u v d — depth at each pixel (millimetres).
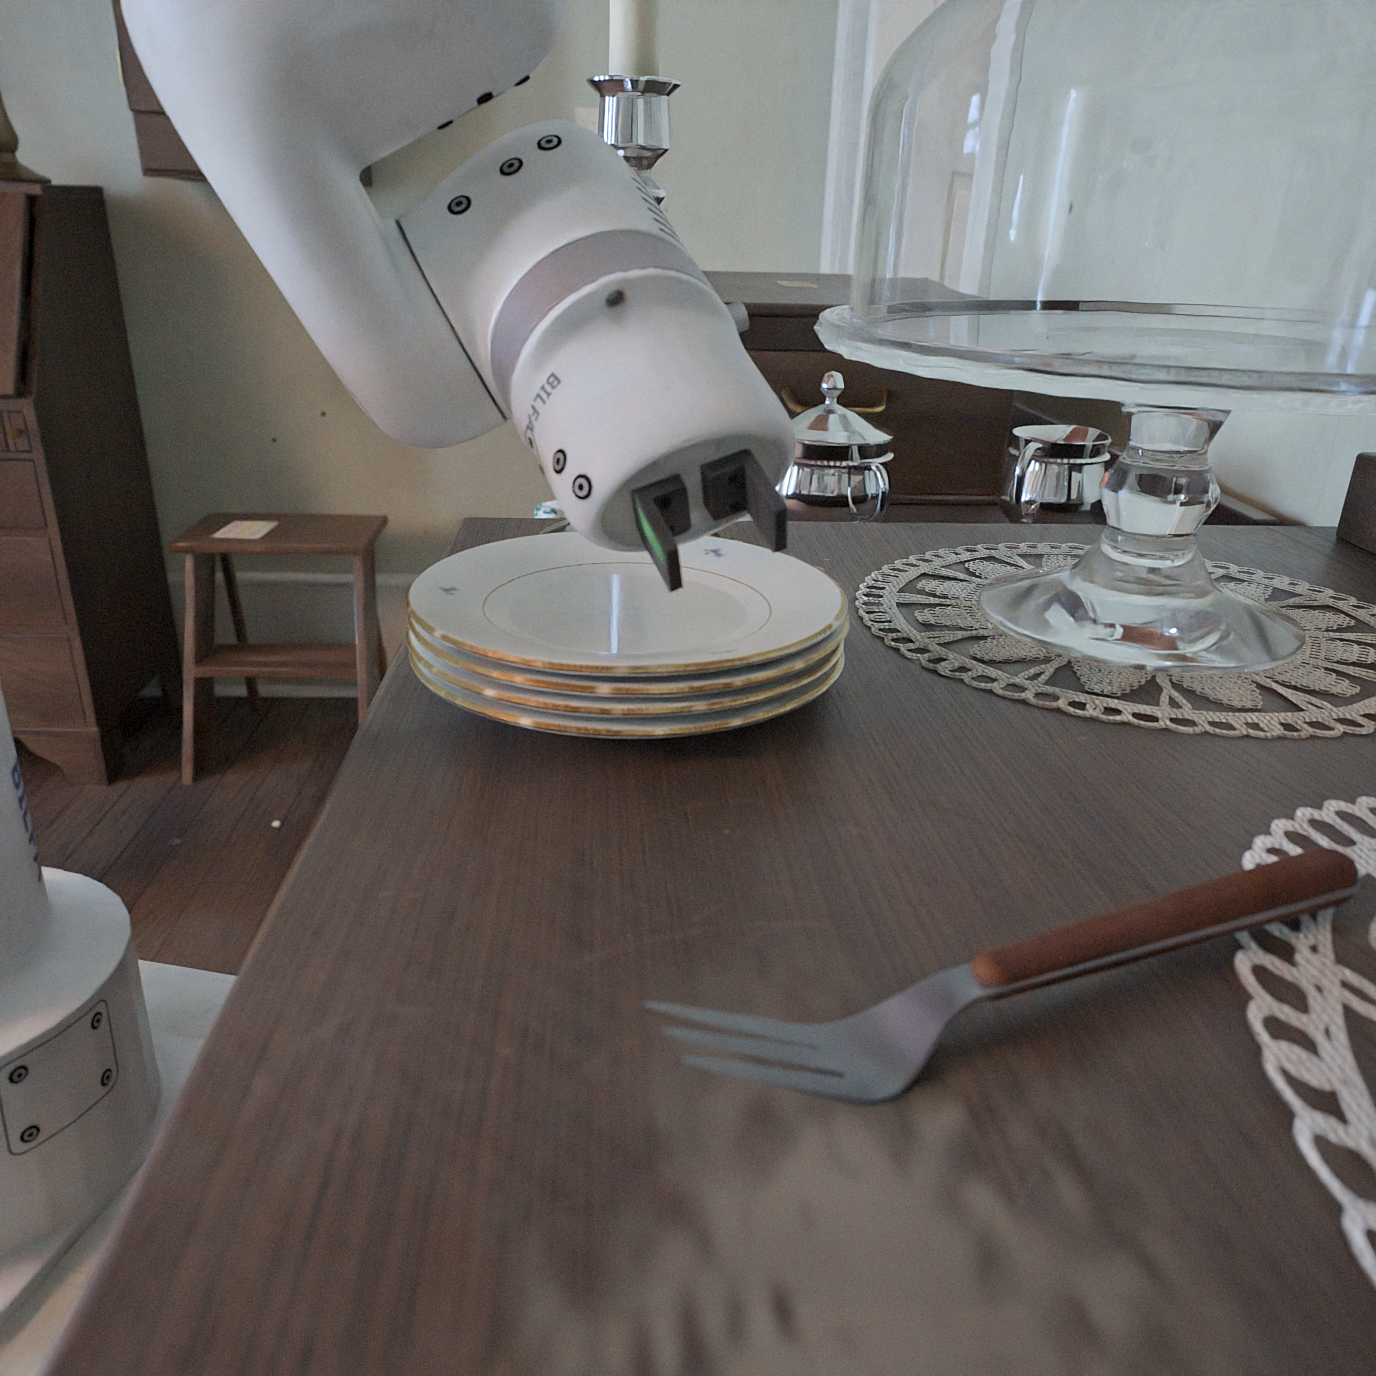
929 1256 198
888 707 416
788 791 353
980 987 245
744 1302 188
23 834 352
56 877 412
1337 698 436
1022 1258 197
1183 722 411
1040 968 250
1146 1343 185
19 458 2002
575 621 412
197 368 2419
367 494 2543
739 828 331
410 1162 214
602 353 336
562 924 285
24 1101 337
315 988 260
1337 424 722
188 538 2230
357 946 274
